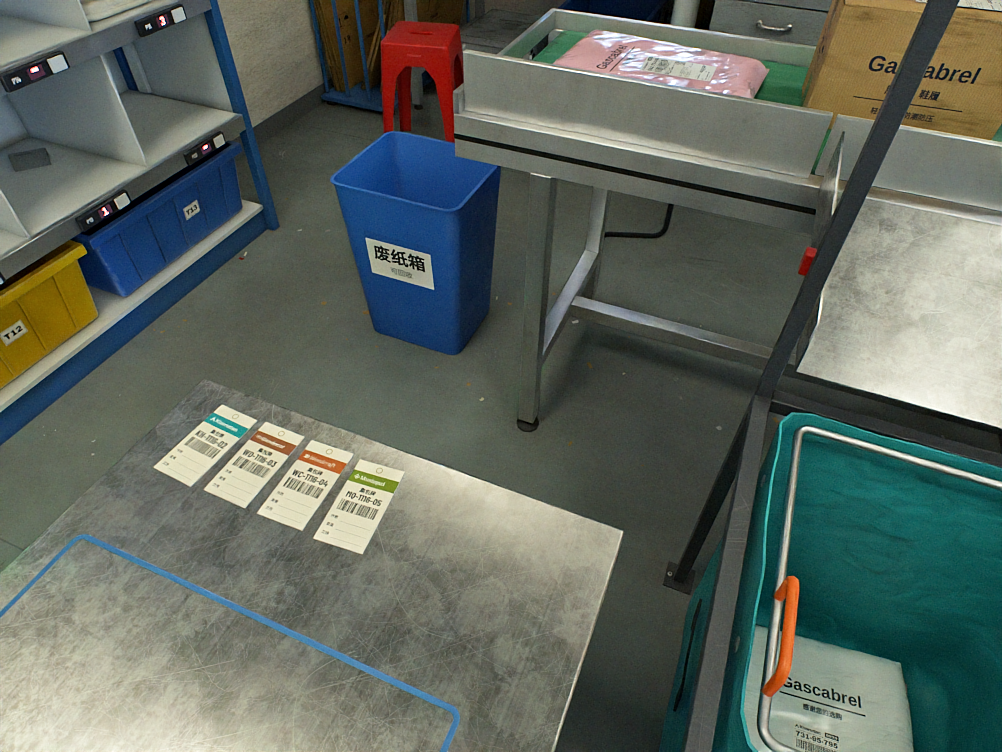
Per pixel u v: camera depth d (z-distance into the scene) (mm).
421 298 1703
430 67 2335
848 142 922
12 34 1457
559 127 1080
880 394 871
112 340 1800
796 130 938
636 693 1204
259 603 544
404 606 544
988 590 1001
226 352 1829
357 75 3040
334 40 2848
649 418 1681
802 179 976
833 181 892
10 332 1543
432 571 567
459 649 520
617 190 1094
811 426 896
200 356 1816
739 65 1194
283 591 552
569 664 513
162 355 1816
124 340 1838
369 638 525
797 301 822
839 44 1000
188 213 1939
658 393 1744
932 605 1079
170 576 560
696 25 2768
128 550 577
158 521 598
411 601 548
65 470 1536
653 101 990
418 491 626
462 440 1619
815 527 1068
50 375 1654
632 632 1285
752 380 1784
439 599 549
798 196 981
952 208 924
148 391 1719
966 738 1092
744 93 1121
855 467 941
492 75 1065
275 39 2623
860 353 889
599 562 576
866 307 904
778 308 2007
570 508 1485
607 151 1054
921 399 859
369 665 510
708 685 663
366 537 588
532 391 1537
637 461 1582
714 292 2058
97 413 1662
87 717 480
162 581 557
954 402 851
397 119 2907
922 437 900
